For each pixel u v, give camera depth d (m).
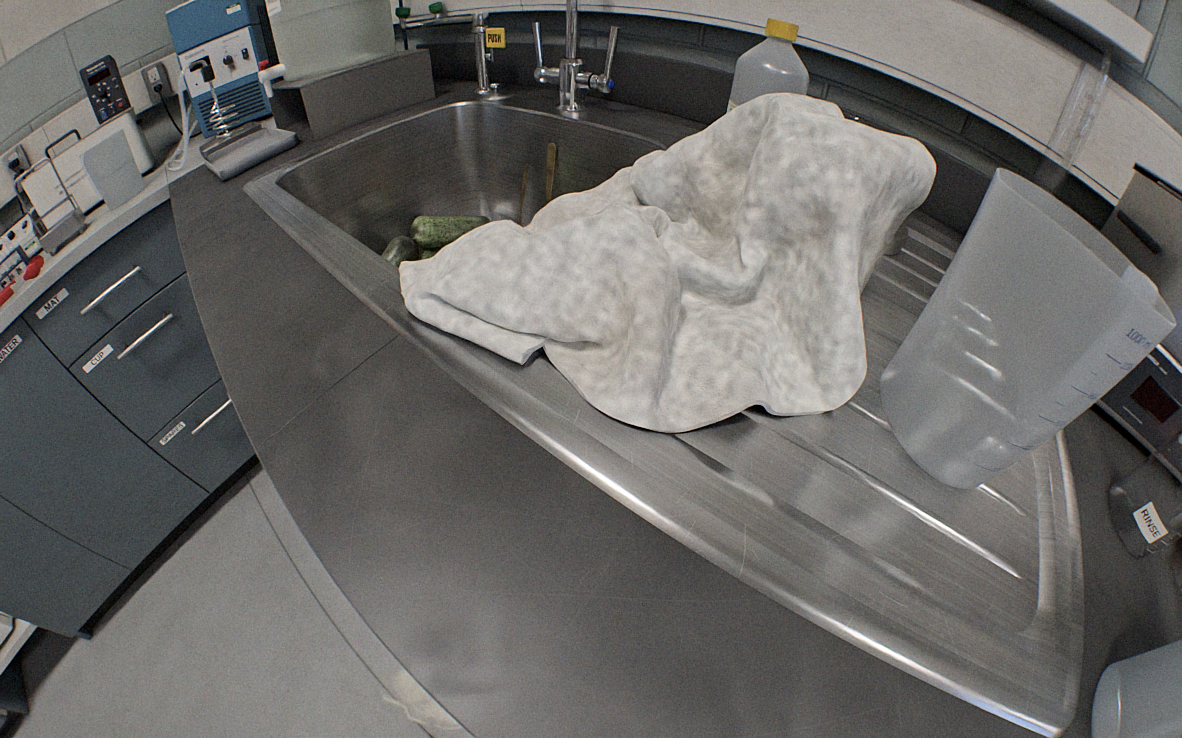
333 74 0.480
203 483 0.825
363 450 0.175
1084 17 0.115
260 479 1.014
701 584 0.141
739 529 0.154
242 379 0.199
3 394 0.273
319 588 0.829
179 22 0.444
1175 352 0.104
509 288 0.209
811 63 0.416
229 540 0.862
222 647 0.651
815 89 0.436
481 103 0.607
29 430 0.339
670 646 0.125
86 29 0.351
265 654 0.675
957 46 0.254
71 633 0.408
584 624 0.130
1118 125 0.153
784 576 0.138
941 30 0.256
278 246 0.301
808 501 0.168
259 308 0.243
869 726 0.093
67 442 0.435
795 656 0.118
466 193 0.731
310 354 0.215
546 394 0.200
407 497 0.161
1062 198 0.271
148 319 0.575
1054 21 0.166
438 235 0.600
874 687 0.104
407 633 0.123
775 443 0.190
